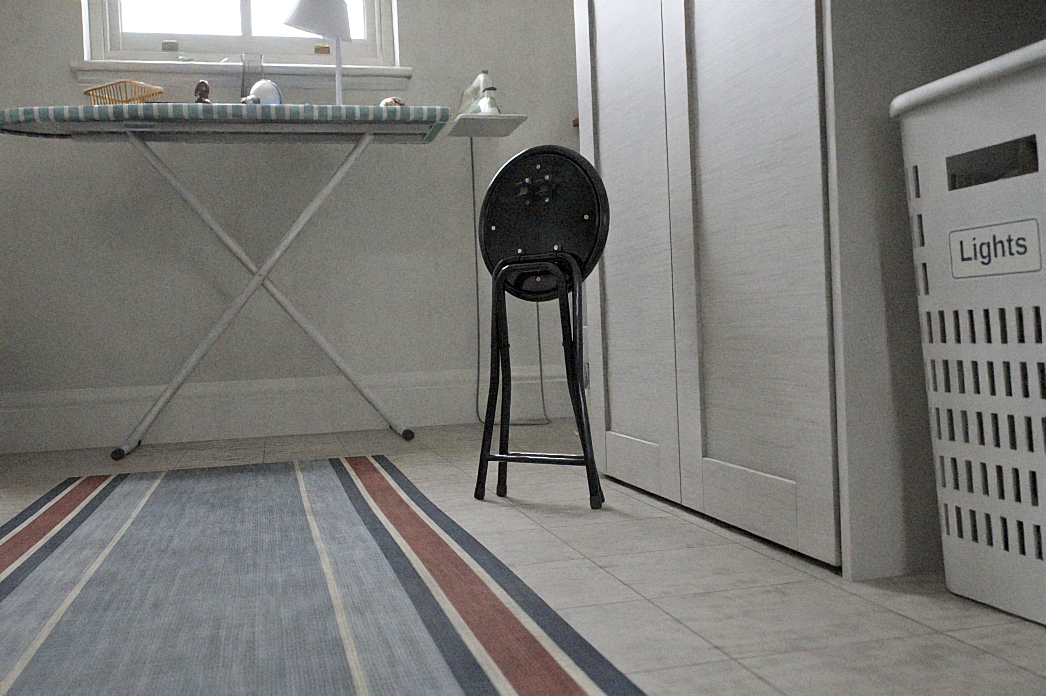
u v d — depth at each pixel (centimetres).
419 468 210.3
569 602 102.6
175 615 102.5
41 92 281.0
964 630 88.1
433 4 307.7
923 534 108.1
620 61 167.7
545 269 159.1
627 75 164.8
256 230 295.5
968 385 93.8
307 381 298.4
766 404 123.3
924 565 108.2
